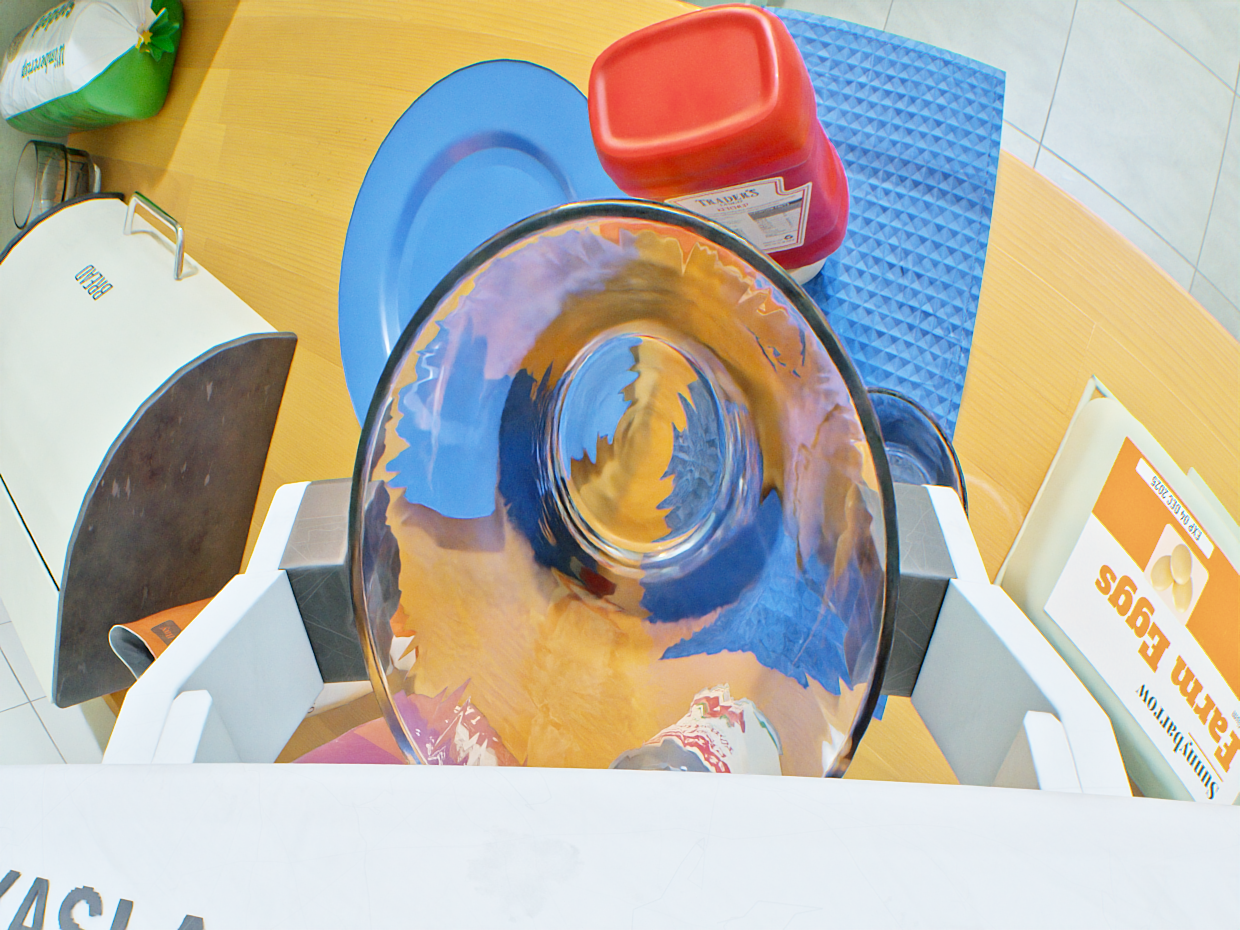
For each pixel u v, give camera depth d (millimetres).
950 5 729
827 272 314
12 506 543
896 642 85
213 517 582
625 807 58
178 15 518
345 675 105
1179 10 463
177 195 594
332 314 516
